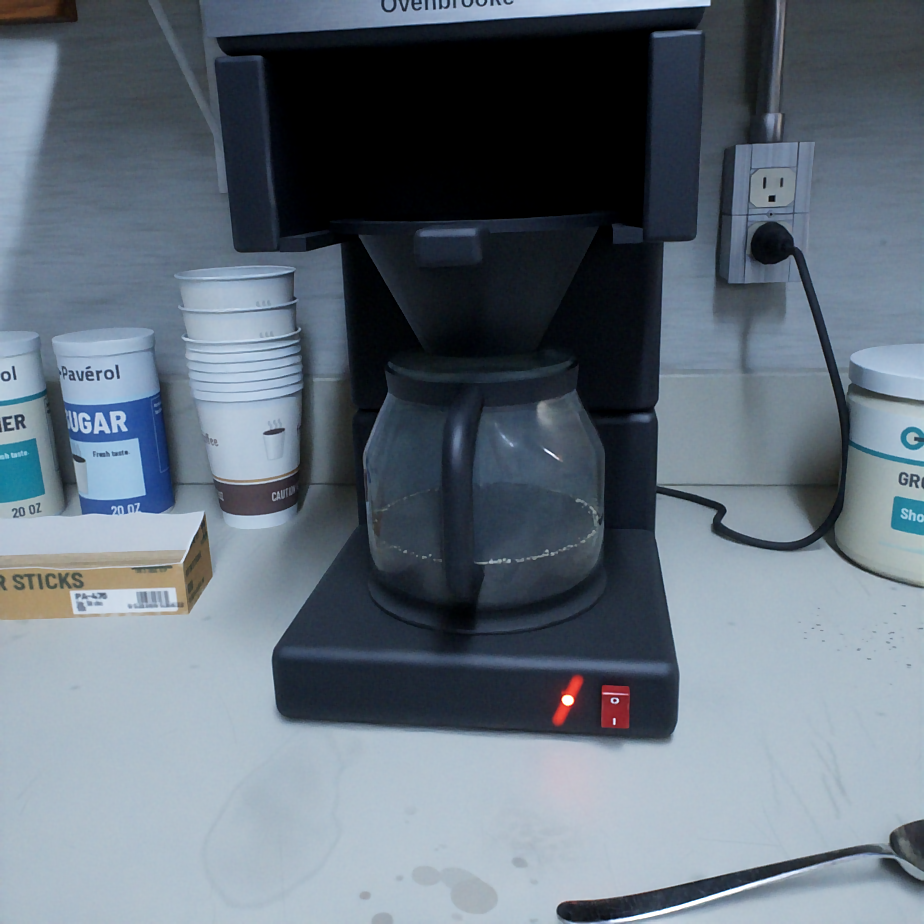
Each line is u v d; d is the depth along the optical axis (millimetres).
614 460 581
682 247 767
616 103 520
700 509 744
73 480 865
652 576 516
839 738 439
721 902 343
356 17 367
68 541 640
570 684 430
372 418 597
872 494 599
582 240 435
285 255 806
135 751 448
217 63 381
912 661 505
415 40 370
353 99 521
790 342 780
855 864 359
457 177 544
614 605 482
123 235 816
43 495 765
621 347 559
